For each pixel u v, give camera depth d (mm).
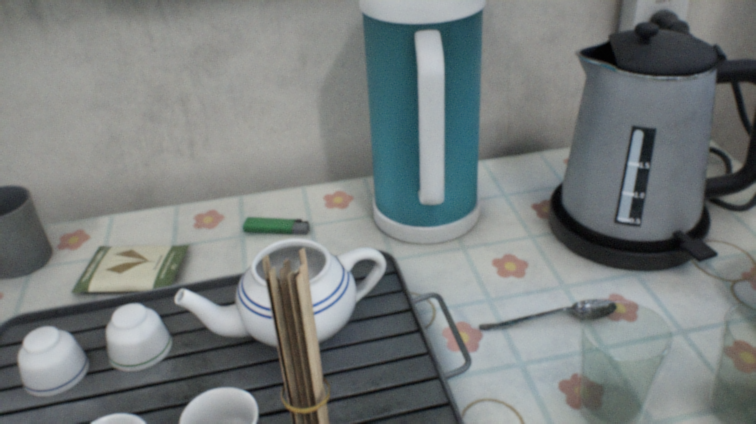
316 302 586
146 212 890
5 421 574
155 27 804
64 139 856
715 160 926
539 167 933
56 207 905
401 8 650
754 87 1023
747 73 683
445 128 723
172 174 912
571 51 930
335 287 600
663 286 722
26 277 789
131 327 607
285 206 885
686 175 703
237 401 541
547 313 681
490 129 972
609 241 748
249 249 813
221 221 864
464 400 611
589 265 757
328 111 907
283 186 956
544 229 816
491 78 928
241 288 610
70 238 850
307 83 880
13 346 649
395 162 755
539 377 629
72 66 809
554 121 986
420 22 653
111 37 800
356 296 652
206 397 536
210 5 803
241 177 935
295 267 677
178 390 595
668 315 686
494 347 663
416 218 786
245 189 947
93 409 581
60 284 775
